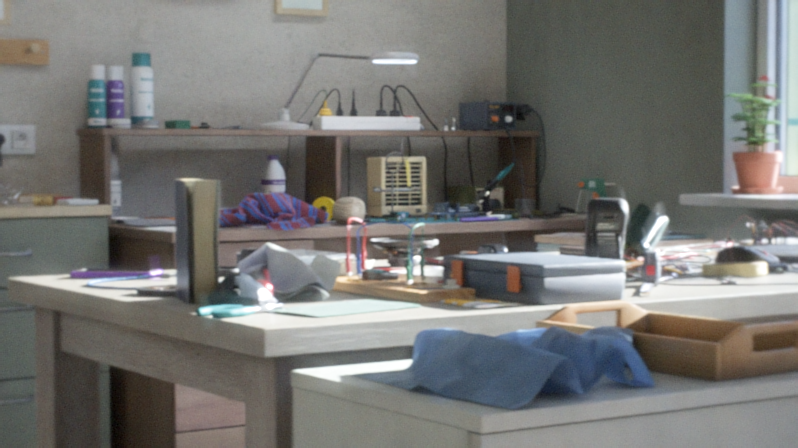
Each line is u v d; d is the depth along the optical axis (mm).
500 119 5221
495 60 5476
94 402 2734
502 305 2233
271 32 4994
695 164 4739
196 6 4849
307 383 1933
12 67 4540
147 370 2397
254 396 2087
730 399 1830
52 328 2689
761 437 1872
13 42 4521
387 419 1790
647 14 4896
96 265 4287
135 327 2315
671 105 4819
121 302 2355
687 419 1805
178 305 2275
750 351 1898
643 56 4917
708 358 1873
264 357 1991
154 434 4230
